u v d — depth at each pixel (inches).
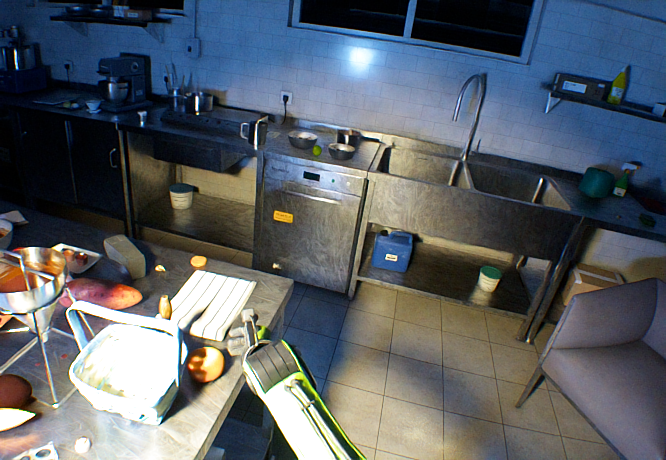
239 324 38.08
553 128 96.78
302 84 107.14
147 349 29.83
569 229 79.95
